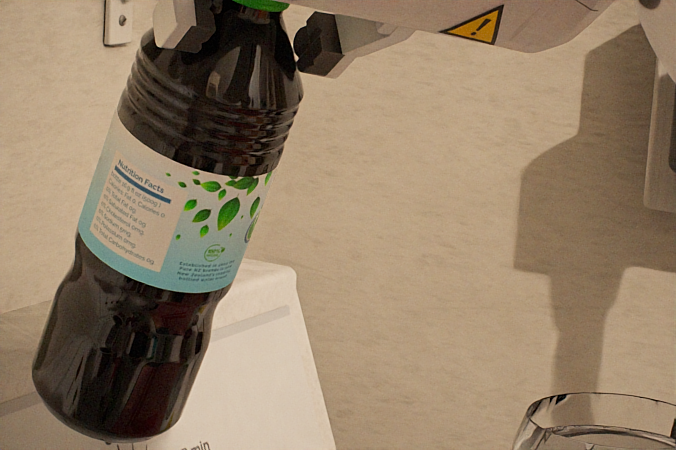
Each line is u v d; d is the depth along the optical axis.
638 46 1.046
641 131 1.052
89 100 1.132
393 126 1.133
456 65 1.106
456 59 1.105
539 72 1.079
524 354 1.111
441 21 0.624
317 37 0.650
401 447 1.165
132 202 0.655
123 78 1.160
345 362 1.176
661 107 1.007
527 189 1.094
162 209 0.652
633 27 1.045
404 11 0.615
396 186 1.139
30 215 1.098
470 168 1.111
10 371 0.834
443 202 1.124
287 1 0.600
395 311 1.152
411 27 0.626
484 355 1.125
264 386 1.007
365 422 1.175
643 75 1.047
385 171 1.141
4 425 0.826
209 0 0.628
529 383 1.112
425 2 0.613
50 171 1.109
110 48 1.143
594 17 0.633
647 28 0.372
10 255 1.087
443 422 1.146
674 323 1.059
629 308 1.072
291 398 1.027
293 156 1.173
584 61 1.064
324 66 0.653
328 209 1.166
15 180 1.081
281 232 1.186
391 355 1.158
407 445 1.162
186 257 0.662
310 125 1.163
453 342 1.135
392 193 1.141
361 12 0.612
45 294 1.123
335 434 1.188
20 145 1.080
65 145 1.118
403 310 1.149
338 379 1.181
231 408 0.977
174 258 0.661
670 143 0.974
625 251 1.068
